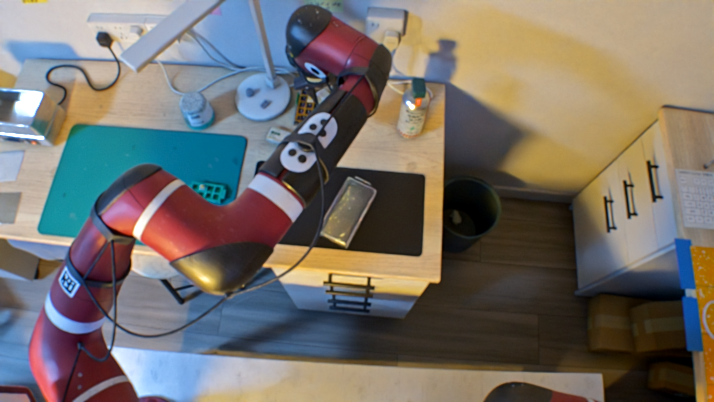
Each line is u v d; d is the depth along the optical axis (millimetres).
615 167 1569
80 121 1271
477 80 1309
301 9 792
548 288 1848
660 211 1287
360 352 1760
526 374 1133
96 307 749
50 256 1352
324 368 1140
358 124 759
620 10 1012
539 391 786
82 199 1182
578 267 1791
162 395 1113
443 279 1862
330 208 1136
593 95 1310
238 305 1823
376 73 769
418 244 1143
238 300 1830
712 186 1202
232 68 1324
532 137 1554
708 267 1120
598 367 1734
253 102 1268
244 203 685
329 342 1773
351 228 1157
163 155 1228
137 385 1120
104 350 834
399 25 1096
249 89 1269
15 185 1200
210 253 643
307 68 866
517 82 1297
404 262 1128
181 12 879
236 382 1126
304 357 1753
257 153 1234
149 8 1152
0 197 1187
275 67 1341
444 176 1891
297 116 1256
